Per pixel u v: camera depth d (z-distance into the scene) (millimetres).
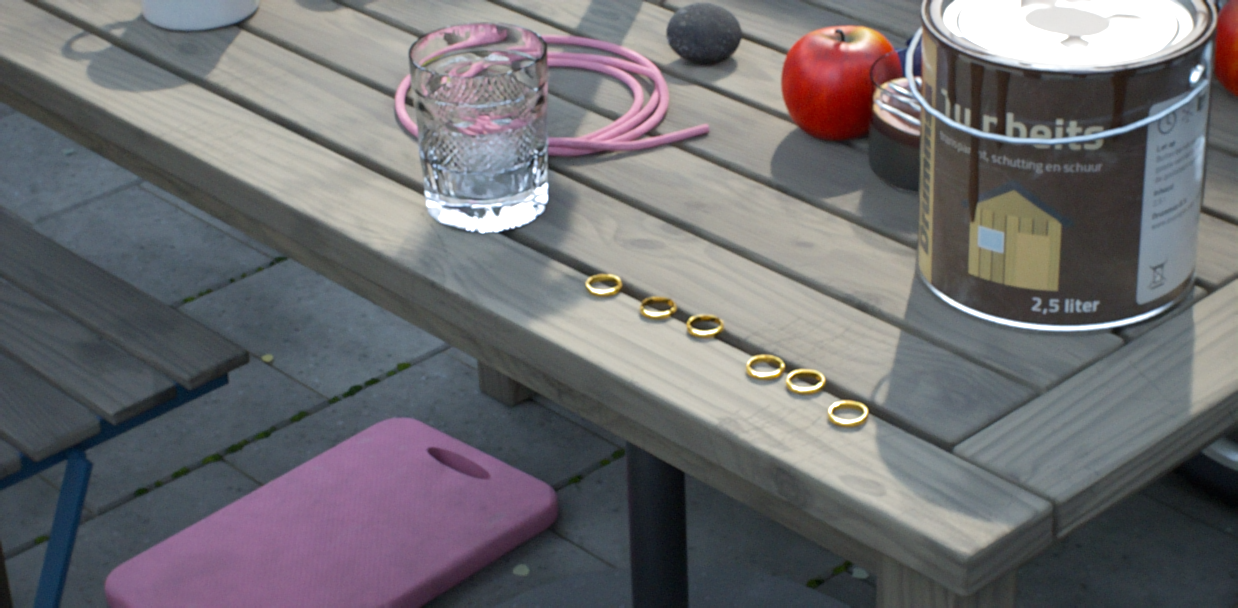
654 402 1359
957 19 1397
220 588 2449
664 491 2068
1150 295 1397
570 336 1412
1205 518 2545
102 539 2579
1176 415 1321
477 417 2753
